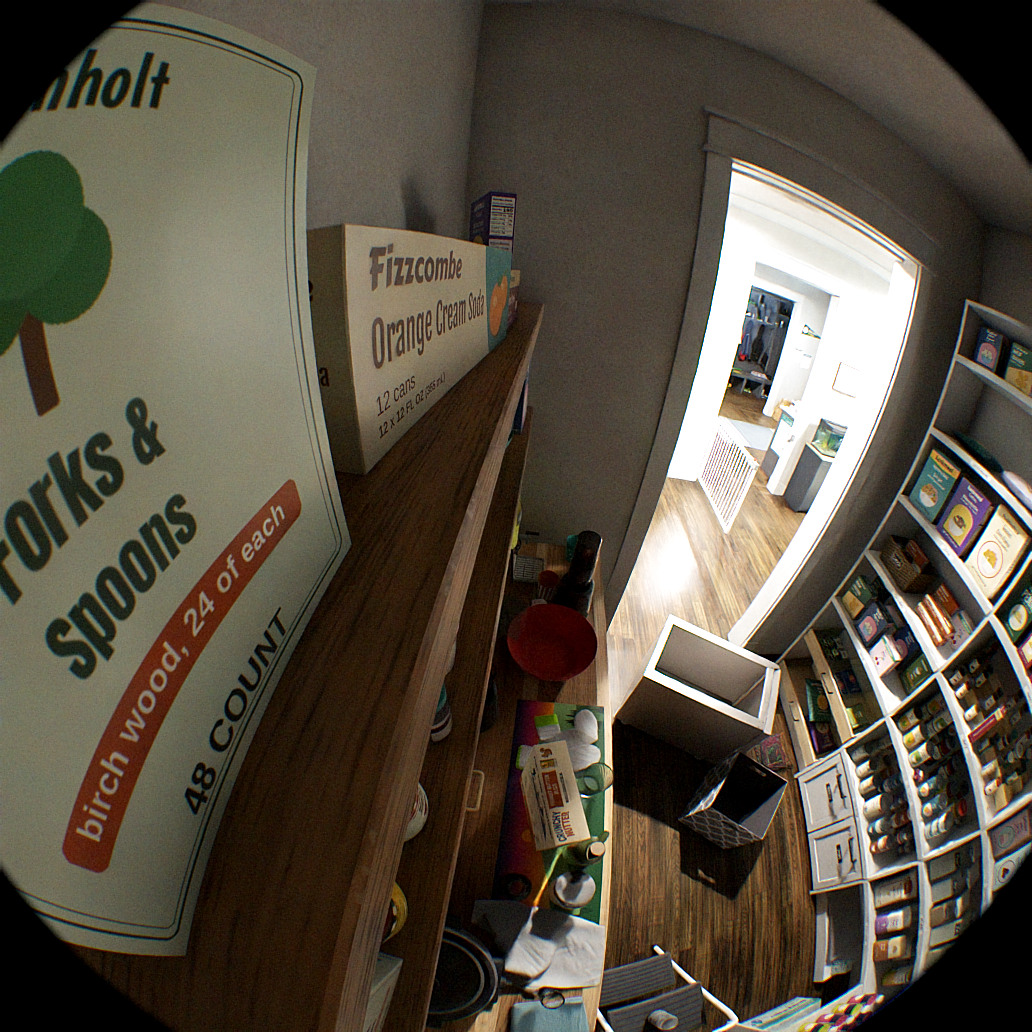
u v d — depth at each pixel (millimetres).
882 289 2192
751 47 364
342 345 149
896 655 1001
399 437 224
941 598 891
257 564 86
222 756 63
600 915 494
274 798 66
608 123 716
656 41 467
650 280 1013
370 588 130
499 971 332
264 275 68
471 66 587
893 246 665
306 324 92
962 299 617
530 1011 266
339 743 83
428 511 170
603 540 1654
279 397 87
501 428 255
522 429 1058
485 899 534
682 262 958
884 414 1053
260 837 56
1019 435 483
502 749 867
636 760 1580
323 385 163
